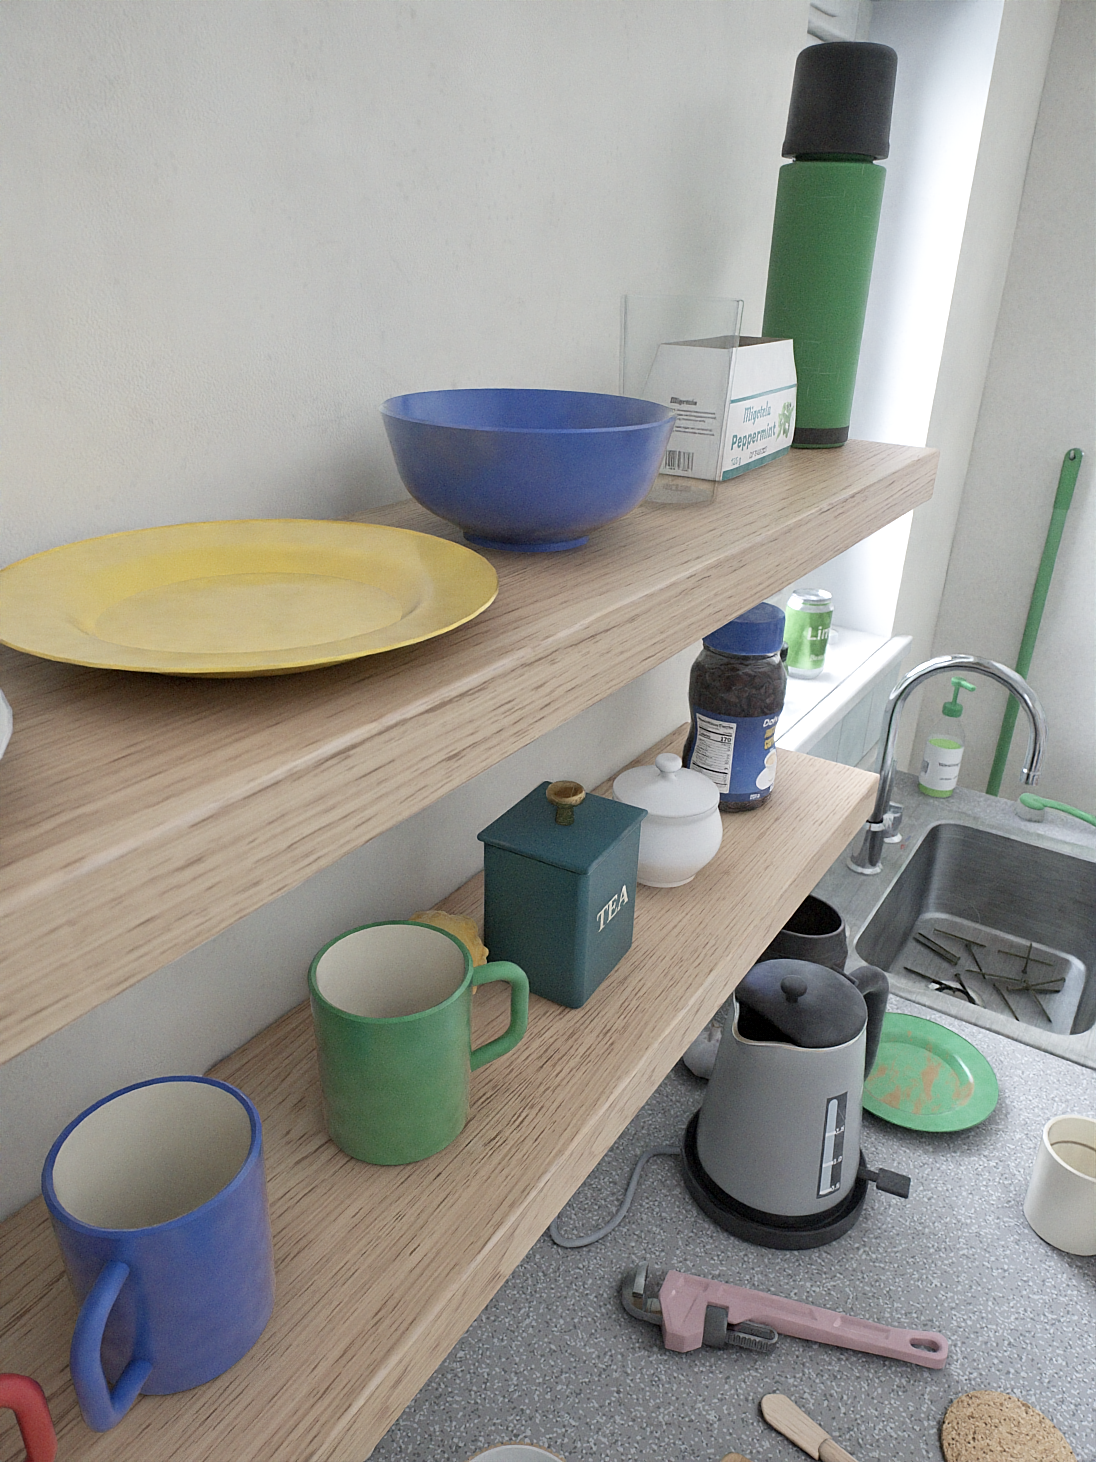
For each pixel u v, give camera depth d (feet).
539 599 1.406
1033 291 5.547
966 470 6.028
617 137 2.235
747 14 2.565
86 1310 1.176
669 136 2.409
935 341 4.894
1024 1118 3.609
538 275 2.127
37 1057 1.582
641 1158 3.369
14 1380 1.113
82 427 1.379
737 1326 2.806
